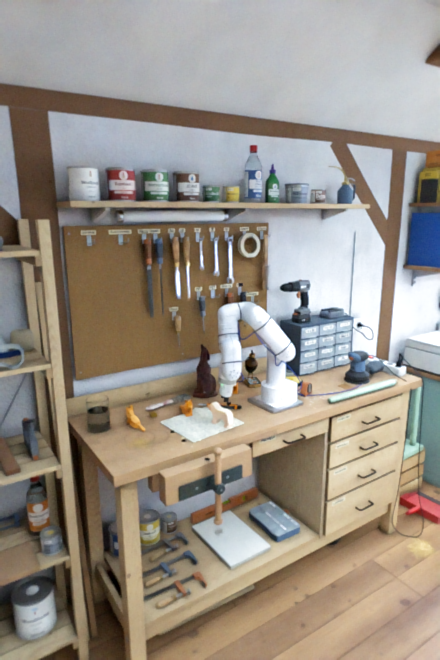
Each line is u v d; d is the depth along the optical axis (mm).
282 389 1967
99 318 1899
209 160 2058
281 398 1976
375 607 2063
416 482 2923
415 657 1830
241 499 2433
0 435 1799
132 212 1801
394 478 2421
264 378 2343
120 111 1803
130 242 1907
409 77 2270
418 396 2791
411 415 3049
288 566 2304
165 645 1885
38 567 1607
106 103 1769
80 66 1617
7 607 1908
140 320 2002
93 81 1686
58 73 1611
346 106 2297
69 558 1690
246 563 2022
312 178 2403
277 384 1981
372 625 1973
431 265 2802
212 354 2277
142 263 1955
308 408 1981
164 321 2067
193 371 2235
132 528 1602
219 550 2075
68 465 1614
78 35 1518
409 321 3113
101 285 1876
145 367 2088
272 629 1955
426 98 2466
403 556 2369
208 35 1684
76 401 1905
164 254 2002
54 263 1781
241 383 2275
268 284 2288
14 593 1777
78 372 1896
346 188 2374
